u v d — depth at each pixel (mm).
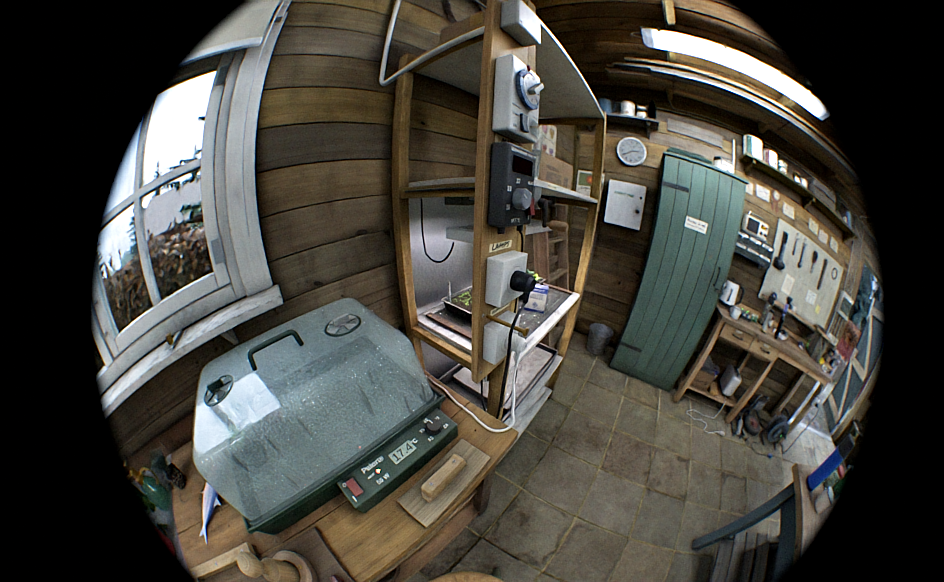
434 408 441
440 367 1129
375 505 282
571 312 1225
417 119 556
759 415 1016
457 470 343
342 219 527
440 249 868
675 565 367
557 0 324
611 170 1536
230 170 202
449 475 321
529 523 809
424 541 429
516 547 693
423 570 551
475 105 695
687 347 1336
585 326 2300
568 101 616
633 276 1797
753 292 1036
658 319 1445
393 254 719
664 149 1157
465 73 469
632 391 1608
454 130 688
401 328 859
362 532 228
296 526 185
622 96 1117
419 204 708
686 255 1153
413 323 831
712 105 635
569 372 1836
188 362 211
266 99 181
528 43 196
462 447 410
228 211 242
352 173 490
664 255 1263
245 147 207
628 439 1217
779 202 580
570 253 2110
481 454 398
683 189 989
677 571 325
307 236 460
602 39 571
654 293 1406
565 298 1081
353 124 413
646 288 1435
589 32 542
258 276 364
